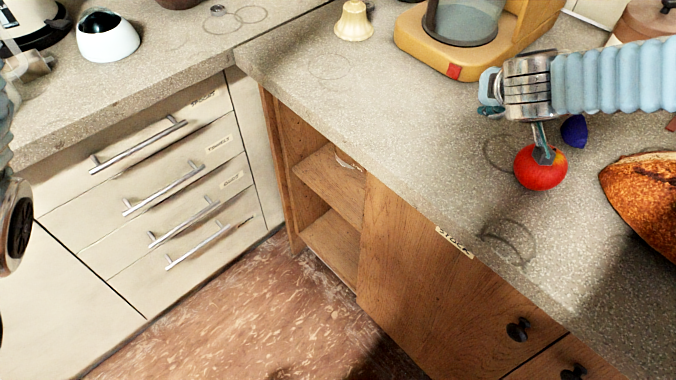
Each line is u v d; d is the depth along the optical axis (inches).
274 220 54.74
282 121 38.04
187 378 49.60
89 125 26.96
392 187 24.67
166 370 50.12
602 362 21.66
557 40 32.18
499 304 25.99
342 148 26.66
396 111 26.97
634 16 24.80
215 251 49.20
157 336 52.59
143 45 31.15
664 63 11.90
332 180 42.76
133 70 29.29
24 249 15.24
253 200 48.42
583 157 24.68
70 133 26.38
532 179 21.86
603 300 19.20
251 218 50.40
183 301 55.46
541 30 31.05
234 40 31.69
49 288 34.74
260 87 34.98
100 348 44.67
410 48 29.86
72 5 34.52
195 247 43.39
